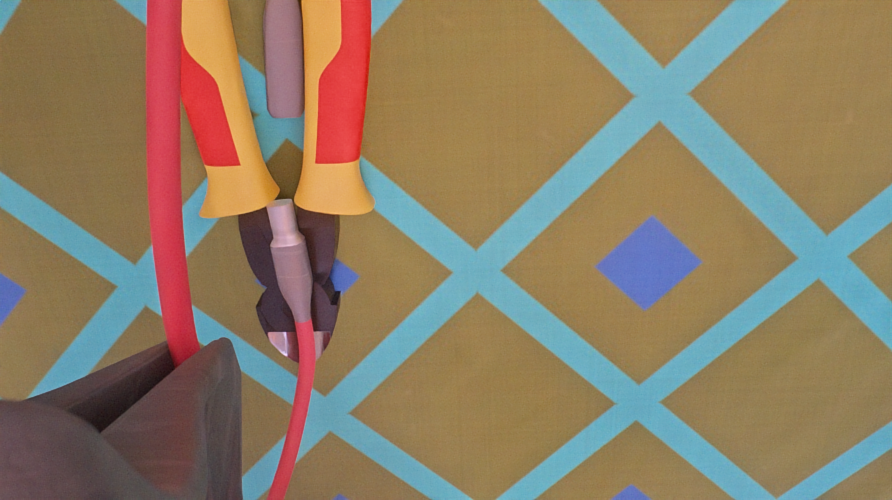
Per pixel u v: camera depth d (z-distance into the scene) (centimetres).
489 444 28.0
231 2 21.1
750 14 21.1
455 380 26.7
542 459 28.3
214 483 12.0
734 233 24.1
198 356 12.5
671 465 28.3
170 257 12.0
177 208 11.9
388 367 26.5
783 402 27.0
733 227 24.0
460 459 28.3
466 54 21.6
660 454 28.1
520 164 23.1
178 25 11.4
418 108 22.3
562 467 28.4
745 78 21.9
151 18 11.2
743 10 21.0
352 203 21.6
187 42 19.9
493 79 21.9
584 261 24.6
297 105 21.6
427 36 21.4
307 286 22.0
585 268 24.7
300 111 21.7
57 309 25.5
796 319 25.4
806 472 28.4
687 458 28.2
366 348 26.1
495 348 26.1
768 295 25.0
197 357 12.4
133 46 21.6
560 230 24.1
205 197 22.0
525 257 24.5
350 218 24.0
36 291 25.2
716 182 23.3
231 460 13.3
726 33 21.3
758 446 27.9
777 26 21.2
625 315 25.4
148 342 26.1
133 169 23.3
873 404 27.0
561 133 22.6
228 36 20.3
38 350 26.3
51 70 22.0
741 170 23.1
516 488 28.9
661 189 23.4
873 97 22.1
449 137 22.7
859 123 22.4
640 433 27.7
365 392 27.0
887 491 28.8
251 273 24.9
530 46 21.5
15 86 22.2
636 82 21.9
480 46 21.5
